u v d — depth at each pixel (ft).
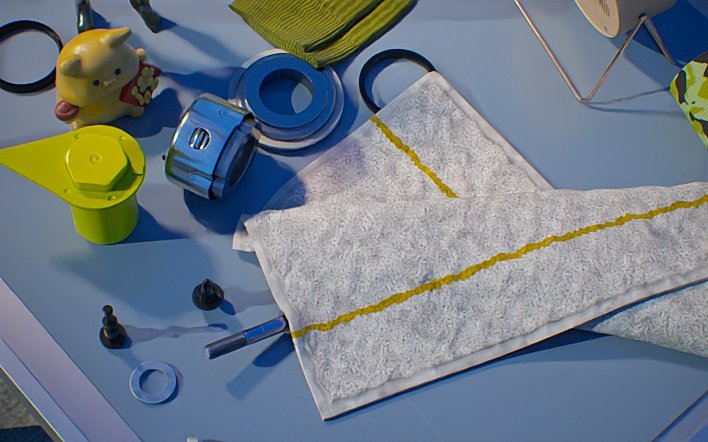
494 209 3.304
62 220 3.325
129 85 3.358
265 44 3.550
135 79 3.360
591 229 3.295
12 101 3.446
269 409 3.164
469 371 3.226
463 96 3.519
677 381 3.243
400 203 3.291
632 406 3.212
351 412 3.171
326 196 3.366
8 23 3.508
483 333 3.234
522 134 3.484
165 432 3.130
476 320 3.235
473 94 3.523
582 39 3.606
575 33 3.612
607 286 3.223
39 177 3.119
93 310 3.238
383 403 3.184
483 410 3.190
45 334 3.217
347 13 3.563
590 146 3.481
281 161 3.419
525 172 3.426
